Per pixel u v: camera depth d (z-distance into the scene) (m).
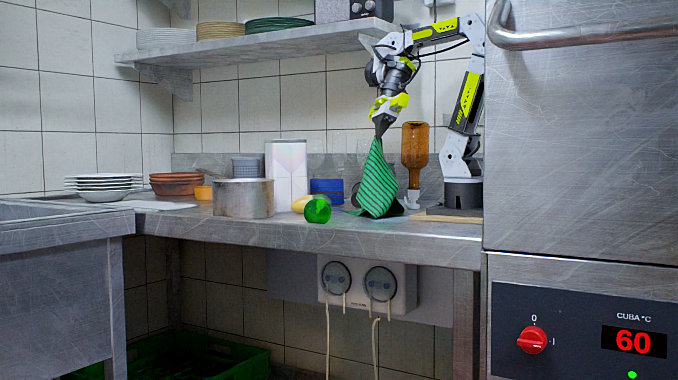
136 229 1.429
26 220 1.177
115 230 1.359
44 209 1.489
